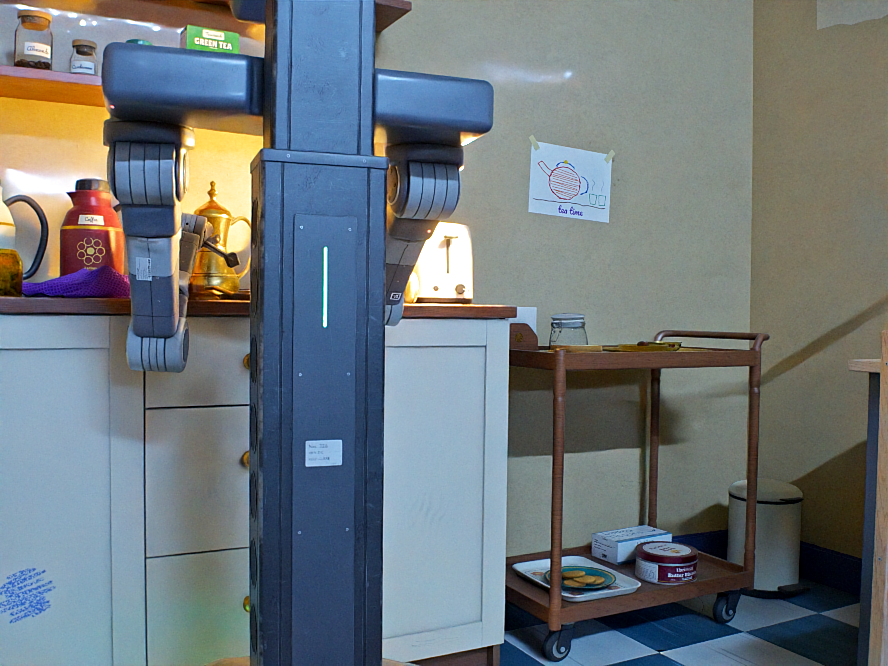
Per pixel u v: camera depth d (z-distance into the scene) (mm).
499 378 1933
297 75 1056
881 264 2476
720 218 2850
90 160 1932
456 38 2364
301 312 1049
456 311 1860
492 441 1929
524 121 2476
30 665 1499
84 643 1542
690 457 2818
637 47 2665
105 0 1934
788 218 2779
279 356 1045
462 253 1987
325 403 1063
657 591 2134
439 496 1879
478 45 2398
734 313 2893
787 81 2775
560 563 1991
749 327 2929
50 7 1880
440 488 1880
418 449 1852
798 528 2531
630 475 2700
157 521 1591
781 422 2806
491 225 2434
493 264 2441
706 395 2843
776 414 2825
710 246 2832
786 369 2788
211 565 1641
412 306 1811
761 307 2882
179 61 1083
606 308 2635
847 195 2578
